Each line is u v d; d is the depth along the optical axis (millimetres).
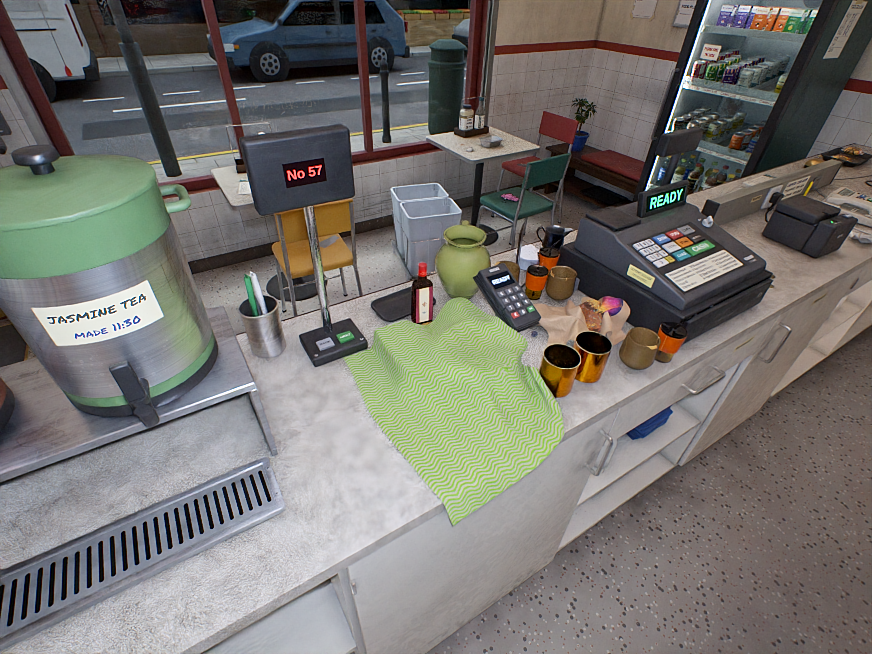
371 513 759
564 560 1618
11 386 704
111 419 657
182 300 642
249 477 793
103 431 640
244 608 642
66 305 529
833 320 2073
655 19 3323
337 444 868
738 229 1657
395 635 1051
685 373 1126
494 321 1063
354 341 1067
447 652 1391
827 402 2256
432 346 997
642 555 1638
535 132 3990
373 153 3345
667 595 1533
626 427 1113
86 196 505
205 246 3009
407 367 959
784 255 1507
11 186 501
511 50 3416
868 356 2542
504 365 942
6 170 540
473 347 1019
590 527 1610
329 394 969
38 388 702
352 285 3001
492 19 3133
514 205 2926
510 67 3492
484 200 2990
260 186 806
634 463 1485
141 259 562
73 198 498
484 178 3970
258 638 1024
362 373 1020
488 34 3223
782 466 1952
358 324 1163
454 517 790
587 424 945
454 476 816
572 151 4006
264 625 1045
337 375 1015
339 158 855
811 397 2281
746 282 1171
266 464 811
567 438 928
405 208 2943
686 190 1296
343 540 722
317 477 810
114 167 567
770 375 1732
